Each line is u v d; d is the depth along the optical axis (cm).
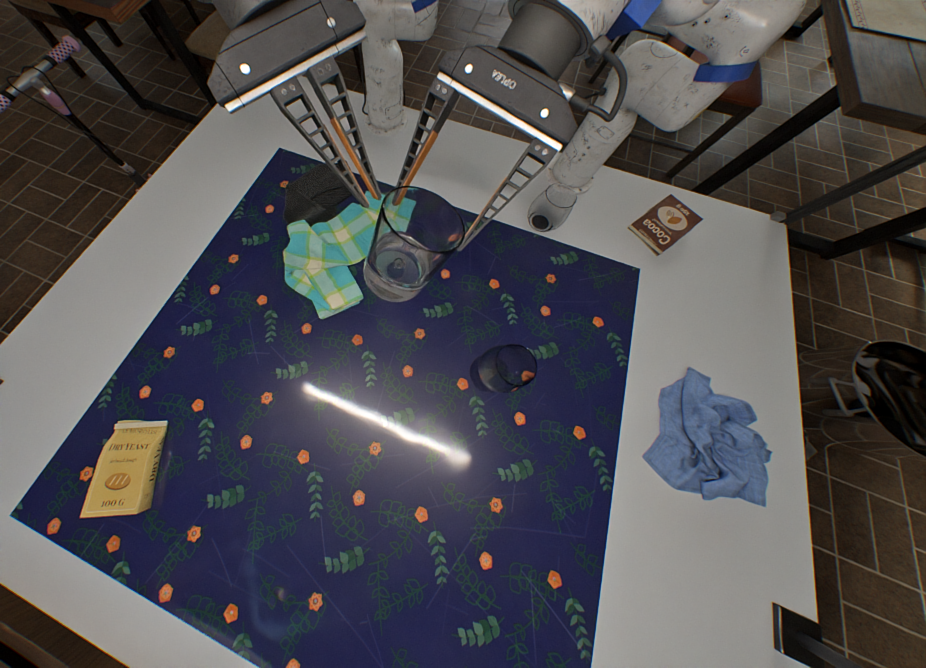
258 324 65.2
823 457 120.5
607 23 20.9
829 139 183.8
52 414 58.5
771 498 54.1
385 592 49.0
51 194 165.2
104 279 69.0
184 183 79.1
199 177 79.9
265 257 71.2
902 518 113.2
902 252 155.2
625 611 48.4
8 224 158.0
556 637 47.1
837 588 105.6
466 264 70.9
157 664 45.8
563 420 58.6
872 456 120.8
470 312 66.5
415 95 195.7
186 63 138.7
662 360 63.0
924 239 158.1
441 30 221.1
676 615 48.2
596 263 71.2
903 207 165.5
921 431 111.3
